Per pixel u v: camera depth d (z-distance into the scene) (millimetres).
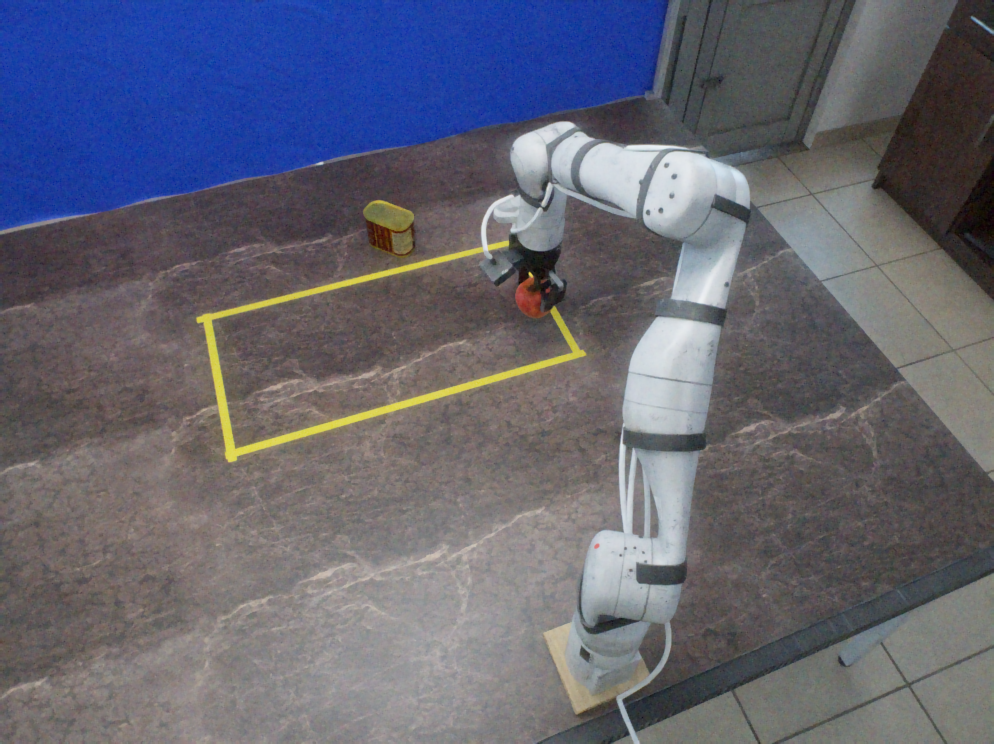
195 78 1512
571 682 1068
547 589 1163
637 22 1802
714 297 828
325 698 1057
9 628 1100
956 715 1766
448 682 1076
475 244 1614
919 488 1288
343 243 1605
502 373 1409
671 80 2637
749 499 1266
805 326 1503
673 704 1069
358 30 1563
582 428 1342
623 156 879
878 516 1254
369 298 1513
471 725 1042
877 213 2839
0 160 1491
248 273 1544
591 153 946
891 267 2666
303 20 1509
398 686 1070
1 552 1170
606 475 1286
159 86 1492
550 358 1434
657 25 1822
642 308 1518
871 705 1775
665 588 818
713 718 1748
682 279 865
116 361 1400
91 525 1202
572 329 1479
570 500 1256
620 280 1563
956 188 2542
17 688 1051
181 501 1233
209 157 1649
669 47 1852
